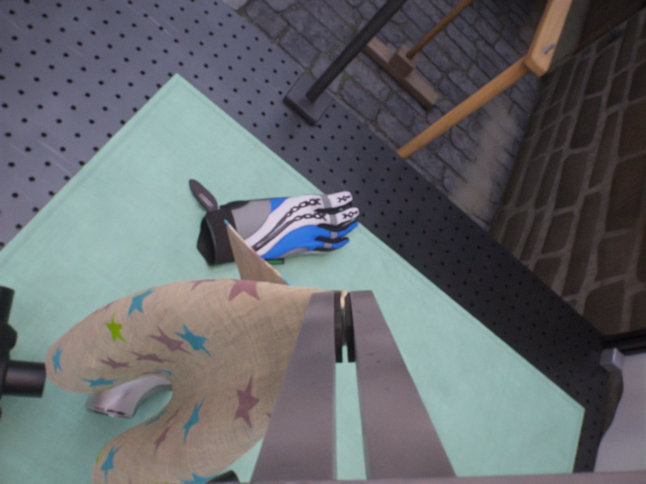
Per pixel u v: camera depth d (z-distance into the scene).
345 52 0.710
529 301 0.912
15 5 0.643
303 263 0.722
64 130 0.625
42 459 0.515
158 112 0.689
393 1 0.626
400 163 0.867
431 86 2.330
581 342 0.944
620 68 2.184
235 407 0.227
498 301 0.877
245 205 0.665
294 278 0.708
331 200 0.749
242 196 0.709
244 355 0.225
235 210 0.658
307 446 0.080
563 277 1.649
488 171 2.337
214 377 0.264
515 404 0.825
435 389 0.761
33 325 0.547
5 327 0.460
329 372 0.107
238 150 0.728
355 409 0.692
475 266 0.876
